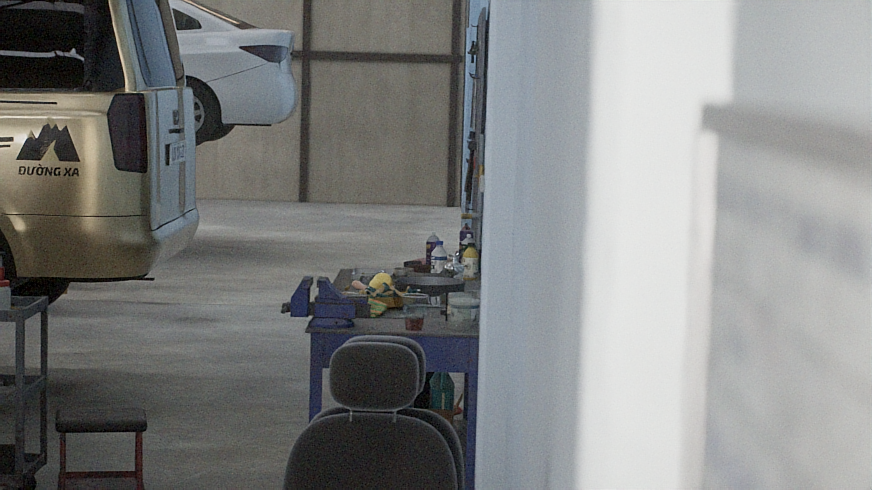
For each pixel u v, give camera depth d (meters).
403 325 6.428
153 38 9.938
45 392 7.244
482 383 4.263
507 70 4.181
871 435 0.536
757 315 0.744
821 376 0.612
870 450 0.537
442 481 4.768
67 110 8.250
